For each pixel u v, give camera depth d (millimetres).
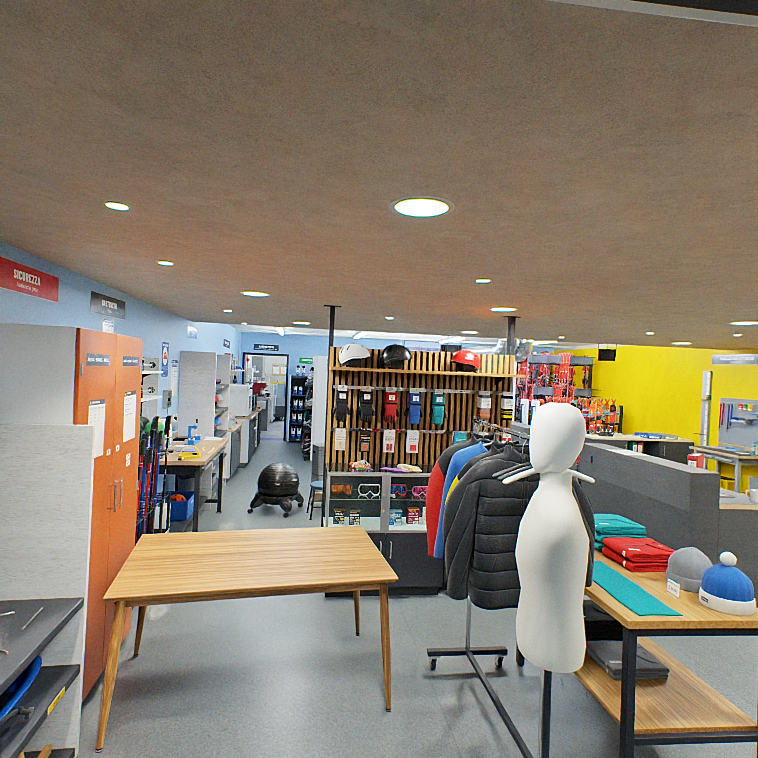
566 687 3076
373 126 1182
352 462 4288
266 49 920
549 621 1724
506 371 4705
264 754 2450
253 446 9896
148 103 1132
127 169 1524
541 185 1500
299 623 3672
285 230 2104
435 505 2962
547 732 1859
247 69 983
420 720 2723
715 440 8279
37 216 2091
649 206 1650
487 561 2391
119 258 2857
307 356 12684
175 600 2505
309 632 3554
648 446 8863
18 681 2196
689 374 8867
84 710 2718
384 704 2836
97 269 3244
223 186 1623
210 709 2746
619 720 2315
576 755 2541
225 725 2632
